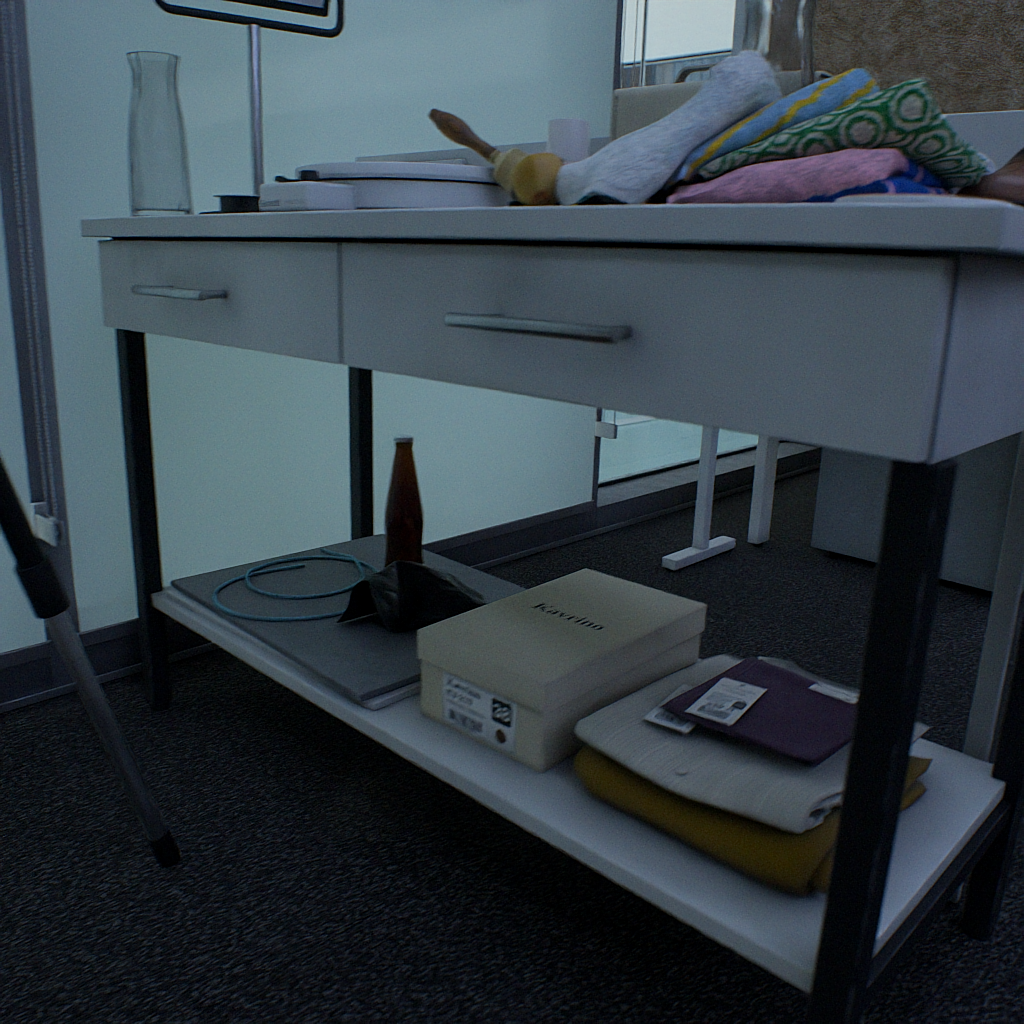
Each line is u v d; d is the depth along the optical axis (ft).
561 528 7.760
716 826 2.636
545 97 6.471
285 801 4.044
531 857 3.721
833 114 2.004
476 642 3.313
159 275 3.777
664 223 2.035
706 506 7.316
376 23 5.365
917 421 1.758
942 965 3.170
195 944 3.175
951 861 2.787
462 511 6.729
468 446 6.637
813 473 10.759
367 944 3.213
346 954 3.161
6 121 4.171
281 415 5.466
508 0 6.045
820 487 7.569
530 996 3.004
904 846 2.765
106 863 3.578
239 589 4.527
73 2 4.175
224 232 3.309
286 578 4.701
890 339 1.767
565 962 3.159
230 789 4.118
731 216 1.919
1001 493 6.589
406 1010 2.929
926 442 1.785
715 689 3.133
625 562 7.397
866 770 2.023
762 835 2.560
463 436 6.581
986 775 3.168
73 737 4.496
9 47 4.111
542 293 2.359
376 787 4.178
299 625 4.119
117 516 4.862
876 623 1.951
